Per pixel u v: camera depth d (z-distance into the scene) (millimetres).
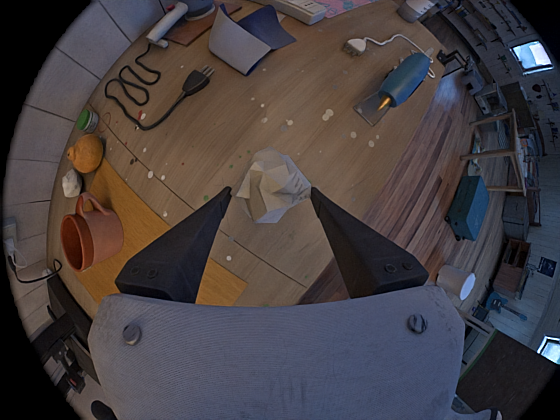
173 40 177
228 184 244
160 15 145
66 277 167
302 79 245
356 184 280
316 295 1169
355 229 86
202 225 80
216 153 236
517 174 788
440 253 1382
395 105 202
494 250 1737
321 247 280
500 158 1601
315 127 258
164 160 220
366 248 71
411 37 274
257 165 116
